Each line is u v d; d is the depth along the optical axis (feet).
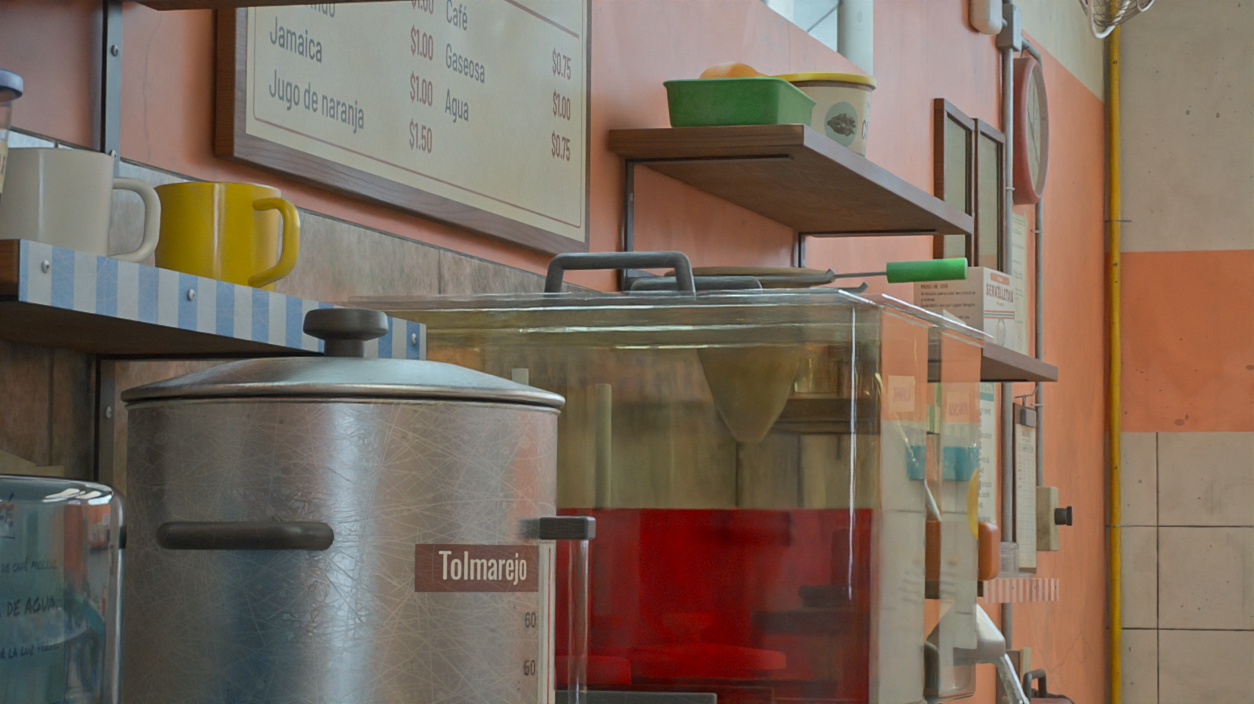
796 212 12.364
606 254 7.471
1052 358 19.072
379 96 8.501
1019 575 17.920
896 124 14.990
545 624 5.513
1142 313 20.999
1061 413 19.356
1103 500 20.893
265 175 7.954
